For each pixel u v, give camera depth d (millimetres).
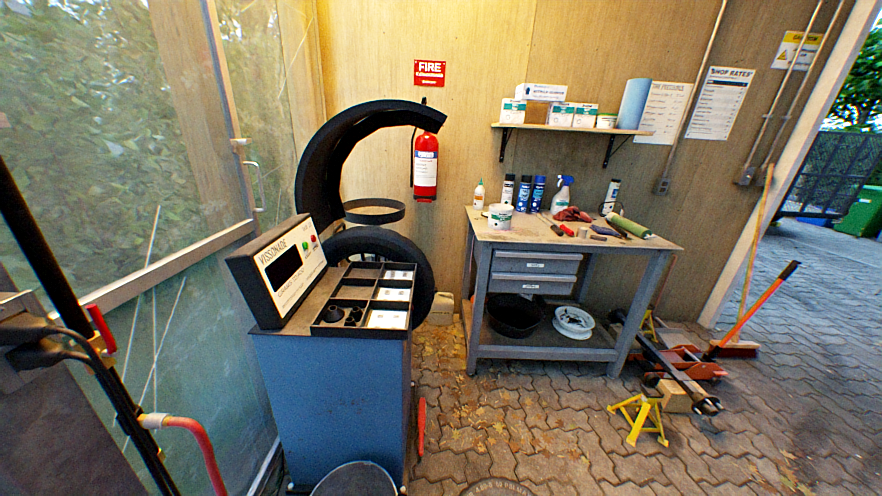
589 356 1583
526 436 1312
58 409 394
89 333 405
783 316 2362
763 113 1631
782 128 1643
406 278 1080
